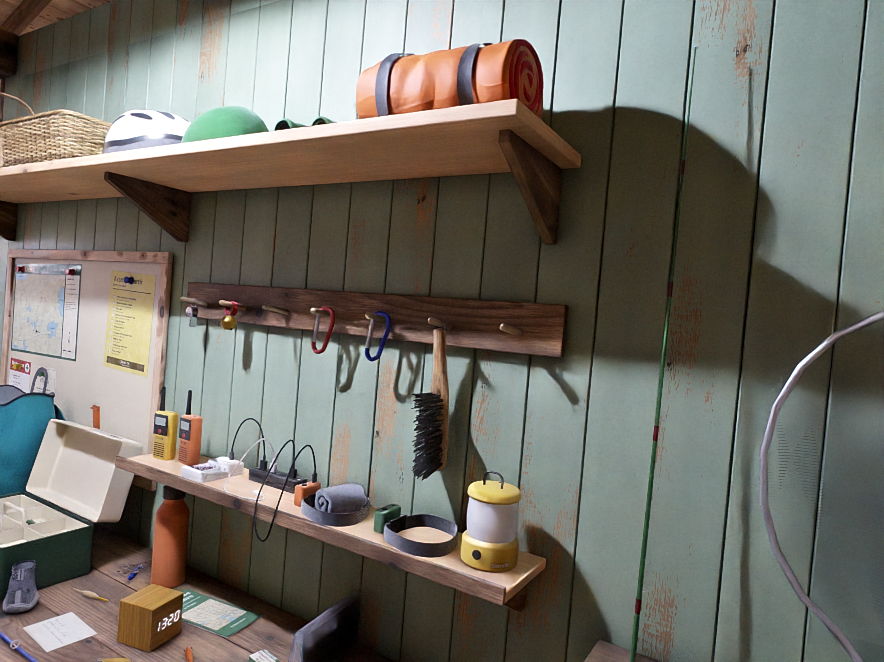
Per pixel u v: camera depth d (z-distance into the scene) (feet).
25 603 4.019
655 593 3.010
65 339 5.992
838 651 2.605
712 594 2.873
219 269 4.835
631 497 3.083
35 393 5.441
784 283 2.746
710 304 2.909
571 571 3.242
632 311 3.103
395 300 3.830
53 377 6.097
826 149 2.673
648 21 3.094
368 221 4.039
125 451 4.813
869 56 2.597
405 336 3.782
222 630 3.993
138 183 4.625
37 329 6.294
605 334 3.174
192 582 4.650
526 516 3.387
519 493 3.136
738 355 2.839
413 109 3.024
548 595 3.308
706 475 2.900
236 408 4.685
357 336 4.065
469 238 3.625
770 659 2.739
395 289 3.908
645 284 3.072
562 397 3.293
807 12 2.722
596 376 3.194
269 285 4.524
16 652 3.588
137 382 5.332
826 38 2.681
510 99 2.528
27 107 6.107
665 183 3.033
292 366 4.379
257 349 4.576
